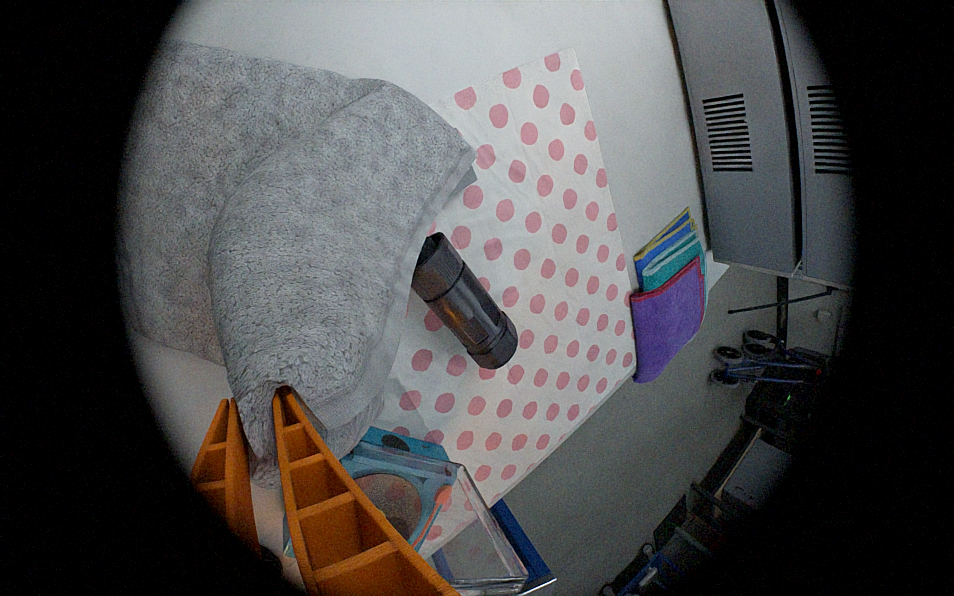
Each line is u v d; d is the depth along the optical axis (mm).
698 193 455
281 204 137
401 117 216
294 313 93
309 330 88
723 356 2105
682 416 2130
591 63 337
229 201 139
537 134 315
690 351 2052
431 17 257
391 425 281
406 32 250
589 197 356
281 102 200
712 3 325
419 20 253
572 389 379
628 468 1906
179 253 176
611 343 401
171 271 176
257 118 193
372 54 241
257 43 205
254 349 81
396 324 123
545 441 369
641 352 417
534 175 320
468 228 294
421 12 253
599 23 337
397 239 184
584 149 345
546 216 332
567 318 361
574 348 372
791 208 347
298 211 140
